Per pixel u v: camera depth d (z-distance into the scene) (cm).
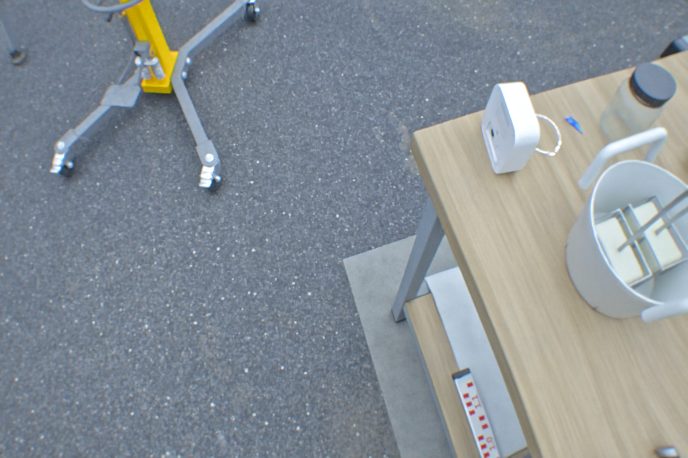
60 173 167.5
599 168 50.4
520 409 54.6
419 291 129.3
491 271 60.2
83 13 210.8
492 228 62.7
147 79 175.6
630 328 56.2
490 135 67.3
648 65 60.1
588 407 52.6
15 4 216.6
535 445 52.1
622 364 54.4
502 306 58.2
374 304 148.6
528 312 57.8
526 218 63.1
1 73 197.3
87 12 210.9
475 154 67.6
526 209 63.7
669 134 68.5
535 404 53.2
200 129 166.9
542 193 64.7
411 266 107.0
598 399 52.9
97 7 137.2
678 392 52.8
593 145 67.8
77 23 208.1
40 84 193.1
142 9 153.8
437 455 129.9
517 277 59.7
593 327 56.6
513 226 62.7
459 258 63.3
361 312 147.6
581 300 58.1
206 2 208.7
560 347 55.8
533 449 52.9
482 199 64.5
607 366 54.4
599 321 56.9
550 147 67.8
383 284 151.2
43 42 204.3
